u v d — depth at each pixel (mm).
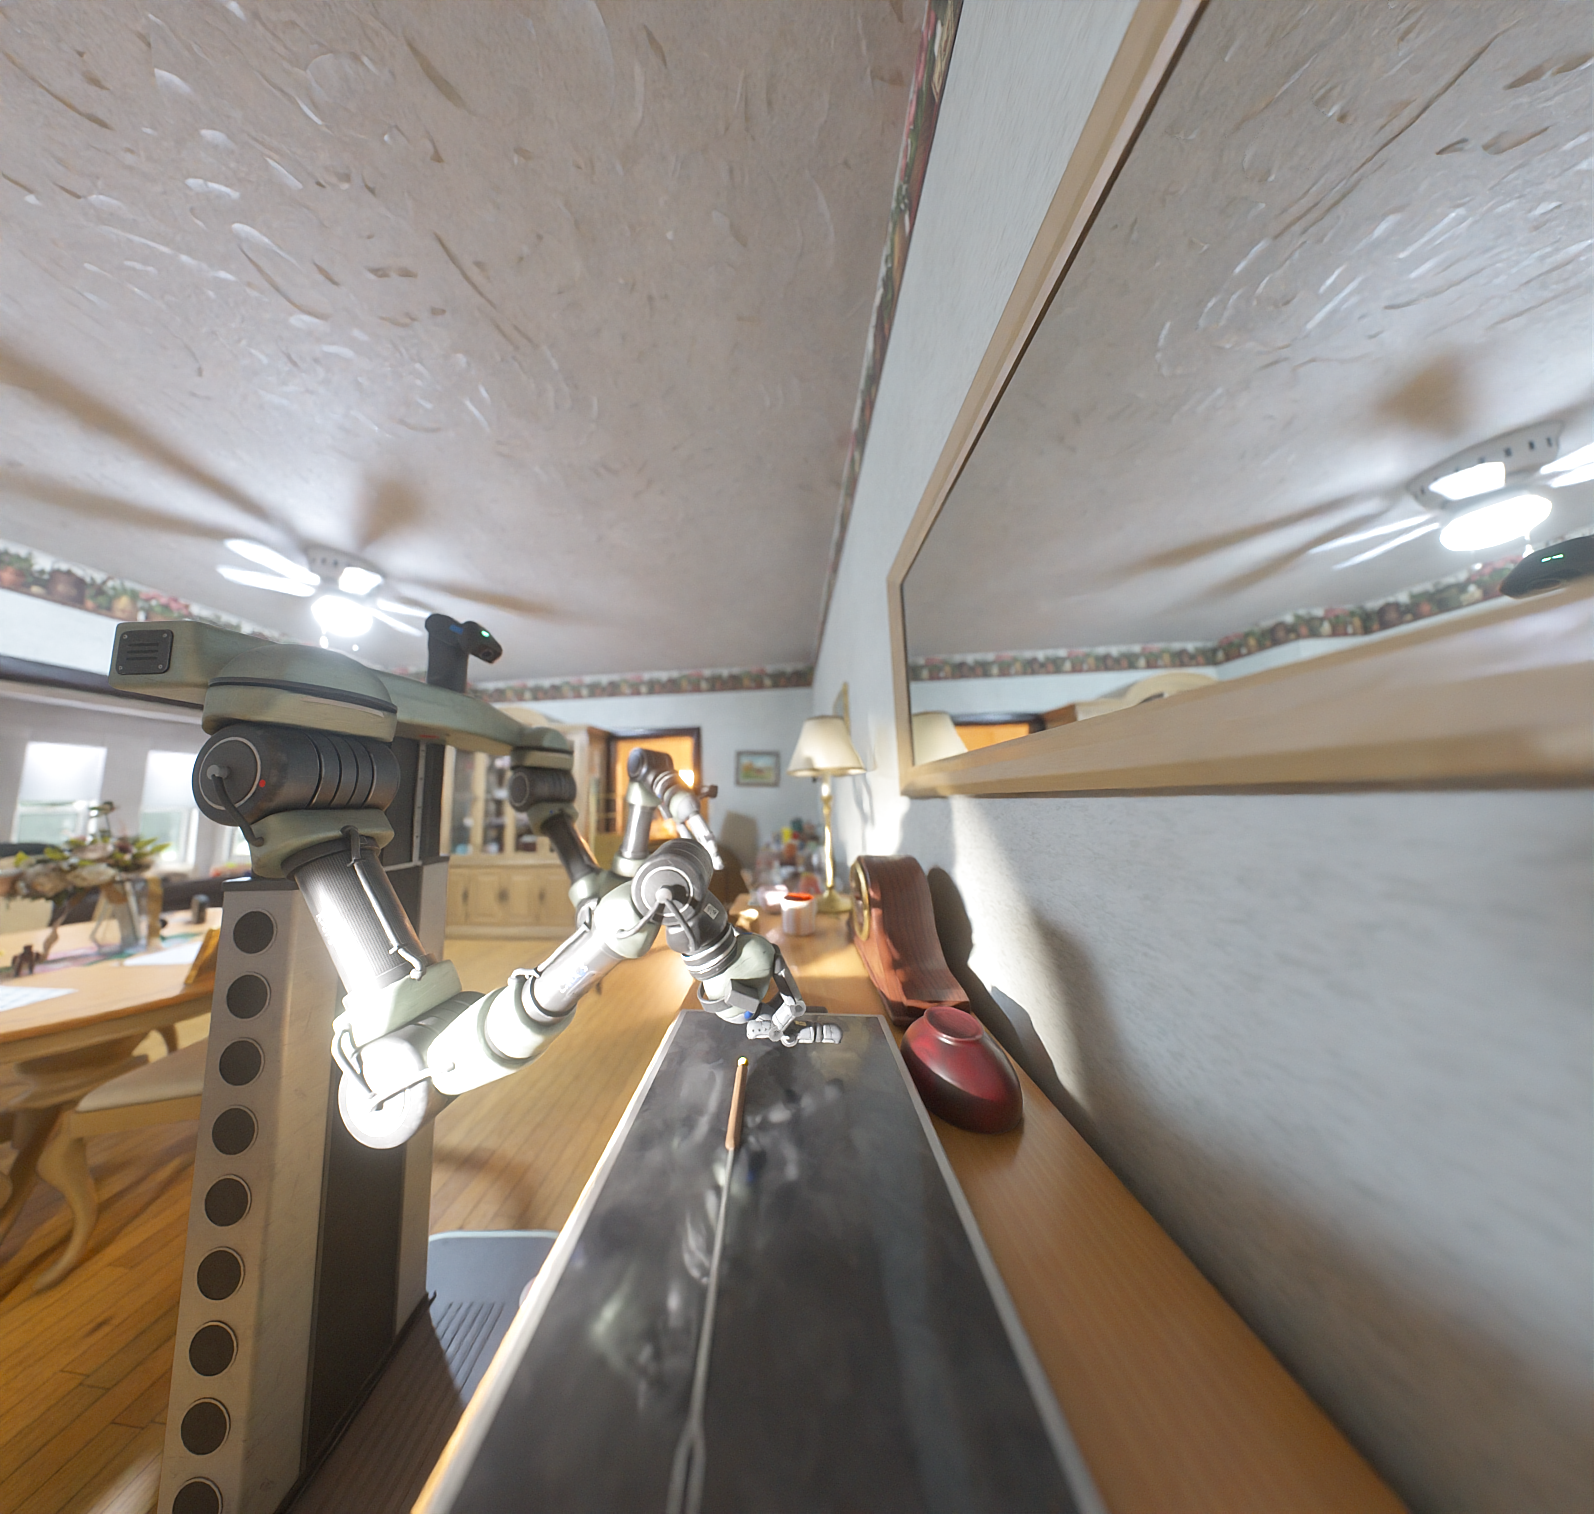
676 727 3597
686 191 789
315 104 681
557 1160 1163
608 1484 141
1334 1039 185
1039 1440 148
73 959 1146
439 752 729
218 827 4838
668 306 973
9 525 1643
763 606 2491
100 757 4035
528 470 1440
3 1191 805
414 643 2916
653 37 629
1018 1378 164
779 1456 146
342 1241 536
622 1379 167
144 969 1067
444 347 1048
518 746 790
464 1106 1382
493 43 630
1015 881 448
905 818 863
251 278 902
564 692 3772
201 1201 459
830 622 2090
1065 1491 137
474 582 2147
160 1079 964
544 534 1782
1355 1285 180
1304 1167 197
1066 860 364
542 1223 986
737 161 753
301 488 1493
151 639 363
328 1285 518
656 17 612
